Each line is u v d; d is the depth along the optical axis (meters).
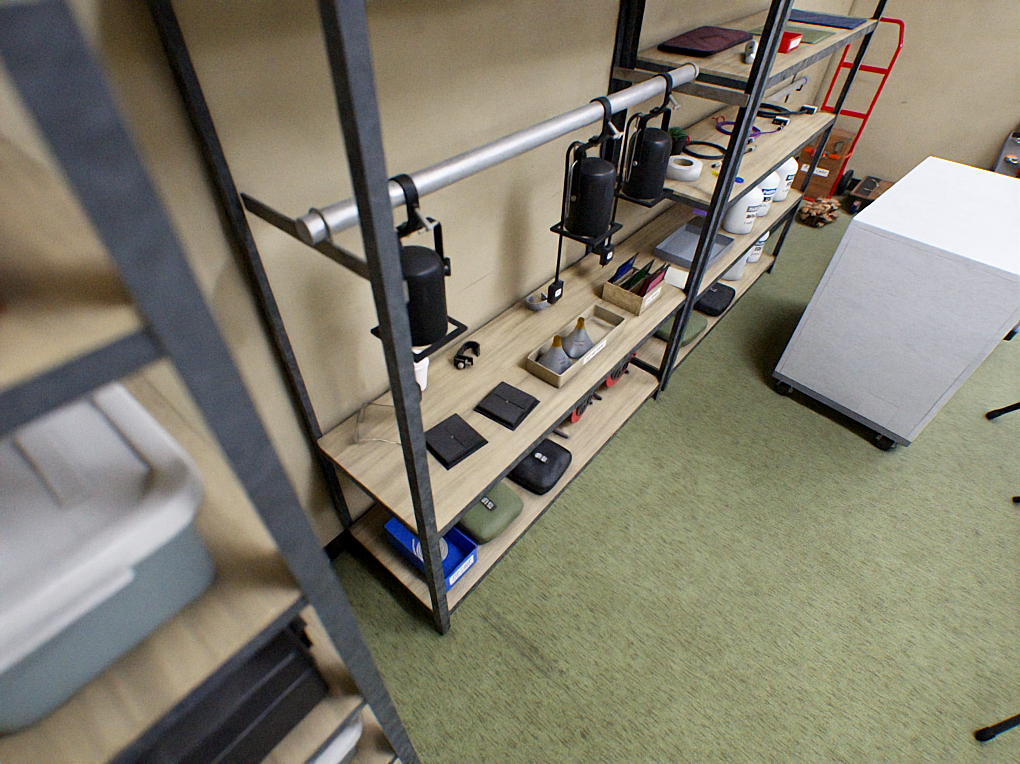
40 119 0.223
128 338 0.295
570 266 2.314
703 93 1.687
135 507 0.414
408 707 1.591
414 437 1.039
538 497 2.005
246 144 1.022
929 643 1.756
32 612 0.363
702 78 1.755
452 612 1.717
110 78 0.820
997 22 3.398
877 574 1.931
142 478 0.442
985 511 2.138
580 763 1.498
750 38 2.080
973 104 3.667
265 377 1.318
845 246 2.055
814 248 3.688
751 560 1.962
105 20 0.784
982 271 1.782
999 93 3.557
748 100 1.652
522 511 1.959
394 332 0.847
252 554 0.566
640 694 1.629
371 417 1.621
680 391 2.613
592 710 1.595
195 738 0.606
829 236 3.820
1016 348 2.914
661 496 2.160
